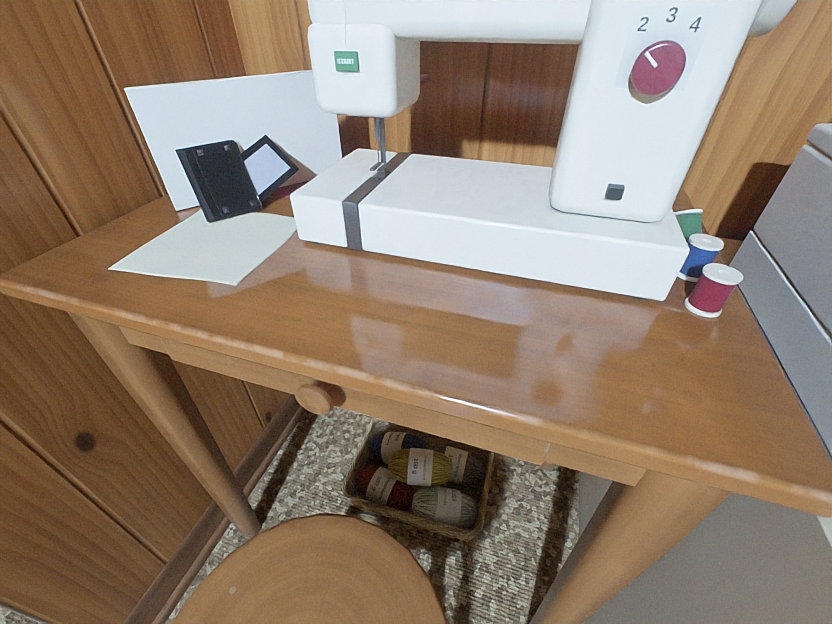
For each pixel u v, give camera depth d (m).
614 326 0.346
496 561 0.860
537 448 0.342
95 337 0.484
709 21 0.264
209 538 0.881
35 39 0.435
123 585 0.695
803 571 0.288
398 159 0.517
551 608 0.575
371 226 0.419
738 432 0.261
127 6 0.517
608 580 0.444
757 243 0.467
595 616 0.689
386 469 0.952
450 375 0.302
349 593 0.442
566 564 0.536
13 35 0.417
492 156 0.681
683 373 0.302
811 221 0.384
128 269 0.423
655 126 0.309
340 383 0.318
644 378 0.299
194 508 0.832
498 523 0.922
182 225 0.504
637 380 0.297
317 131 0.589
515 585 0.825
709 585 0.393
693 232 0.424
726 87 0.528
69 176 0.492
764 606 0.318
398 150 0.729
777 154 0.554
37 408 0.509
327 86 0.383
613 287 0.372
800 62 0.491
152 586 0.757
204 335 0.343
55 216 0.486
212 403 0.821
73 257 0.445
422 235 0.405
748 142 0.556
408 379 0.299
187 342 0.358
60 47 0.458
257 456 1.001
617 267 0.359
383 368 0.308
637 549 0.382
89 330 0.478
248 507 0.846
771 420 0.268
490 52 0.589
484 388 0.292
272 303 0.375
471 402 0.283
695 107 0.294
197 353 0.435
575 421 0.269
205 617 0.425
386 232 0.417
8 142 0.431
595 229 0.358
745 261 0.485
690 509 0.319
